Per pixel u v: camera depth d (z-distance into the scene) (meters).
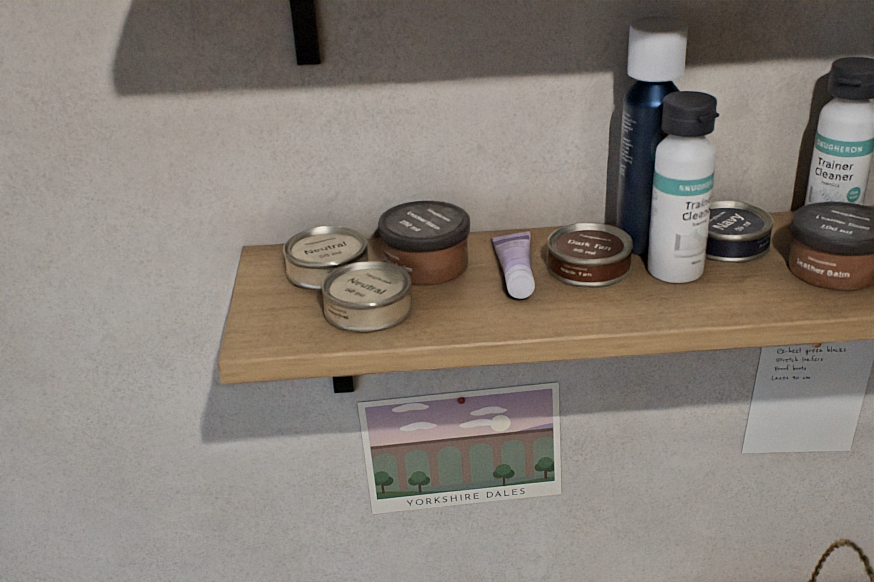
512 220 1.007
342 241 0.947
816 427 1.163
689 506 1.208
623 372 1.107
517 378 1.100
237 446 1.113
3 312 1.012
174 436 1.100
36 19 0.881
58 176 0.949
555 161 0.980
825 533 1.245
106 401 1.071
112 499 1.133
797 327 0.854
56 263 0.991
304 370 0.835
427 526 1.191
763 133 0.984
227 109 0.930
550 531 1.210
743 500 1.210
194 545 1.175
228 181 0.964
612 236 0.940
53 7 0.877
